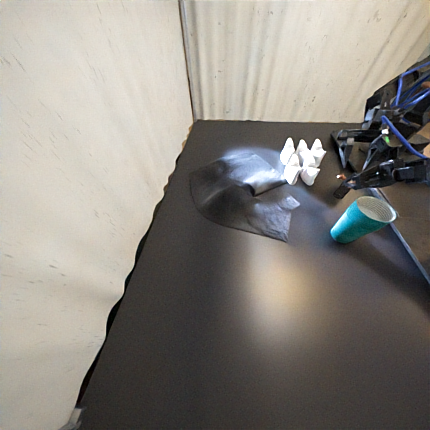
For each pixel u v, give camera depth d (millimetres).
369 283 470
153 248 556
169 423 322
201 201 674
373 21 741
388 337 394
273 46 837
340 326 410
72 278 310
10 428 236
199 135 1028
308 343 392
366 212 501
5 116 213
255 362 374
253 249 544
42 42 241
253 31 798
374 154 501
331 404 332
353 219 461
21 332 239
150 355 386
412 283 467
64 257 299
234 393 345
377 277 479
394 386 345
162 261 527
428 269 455
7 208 216
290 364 370
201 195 700
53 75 258
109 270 423
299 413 326
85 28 302
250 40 825
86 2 304
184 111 937
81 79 312
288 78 932
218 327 416
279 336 401
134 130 470
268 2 729
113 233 431
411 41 770
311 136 983
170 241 571
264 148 917
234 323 420
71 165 306
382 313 425
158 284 484
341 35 782
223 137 1004
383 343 388
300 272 494
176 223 618
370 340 392
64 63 278
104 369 373
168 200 692
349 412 325
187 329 415
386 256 517
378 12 720
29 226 243
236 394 344
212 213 624
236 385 352
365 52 821
